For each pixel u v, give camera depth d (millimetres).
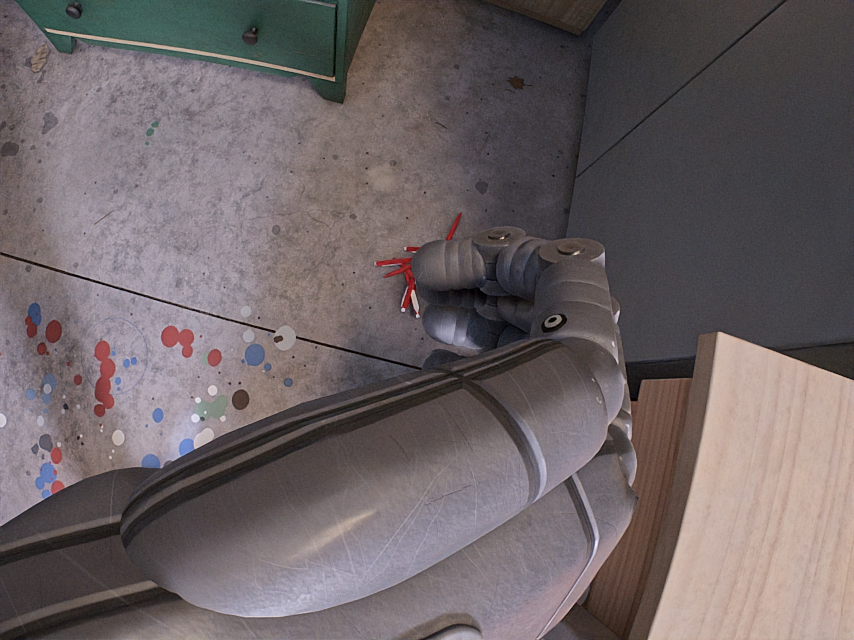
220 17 864
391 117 1168
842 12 398
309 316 1084
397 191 1148
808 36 438
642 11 911
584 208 1041
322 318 1088
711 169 610
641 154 828
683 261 642
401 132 1167
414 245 1140
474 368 55
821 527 254
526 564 53
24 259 981
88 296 1003
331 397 52
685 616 231
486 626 51
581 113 1259
